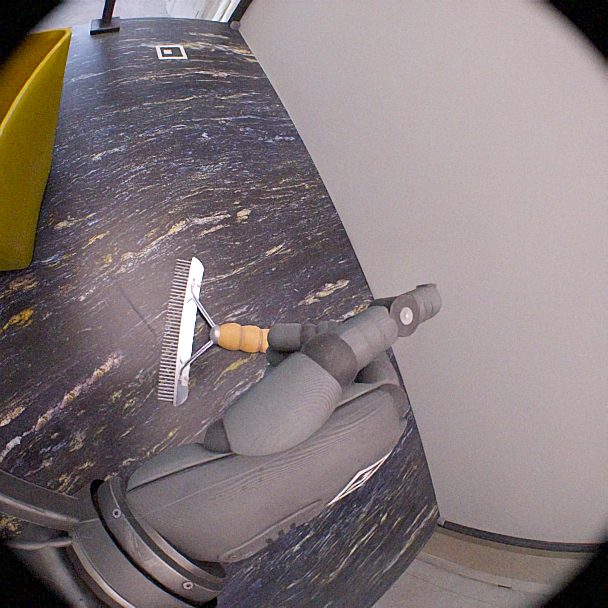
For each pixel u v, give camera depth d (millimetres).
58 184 179
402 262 364
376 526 362
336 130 346
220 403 261
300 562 265
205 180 289
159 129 257
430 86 218
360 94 288
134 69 231
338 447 70
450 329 342
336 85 305
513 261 241
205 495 54
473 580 685
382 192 341
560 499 221
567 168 149
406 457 432
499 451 324
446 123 231
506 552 735
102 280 208
